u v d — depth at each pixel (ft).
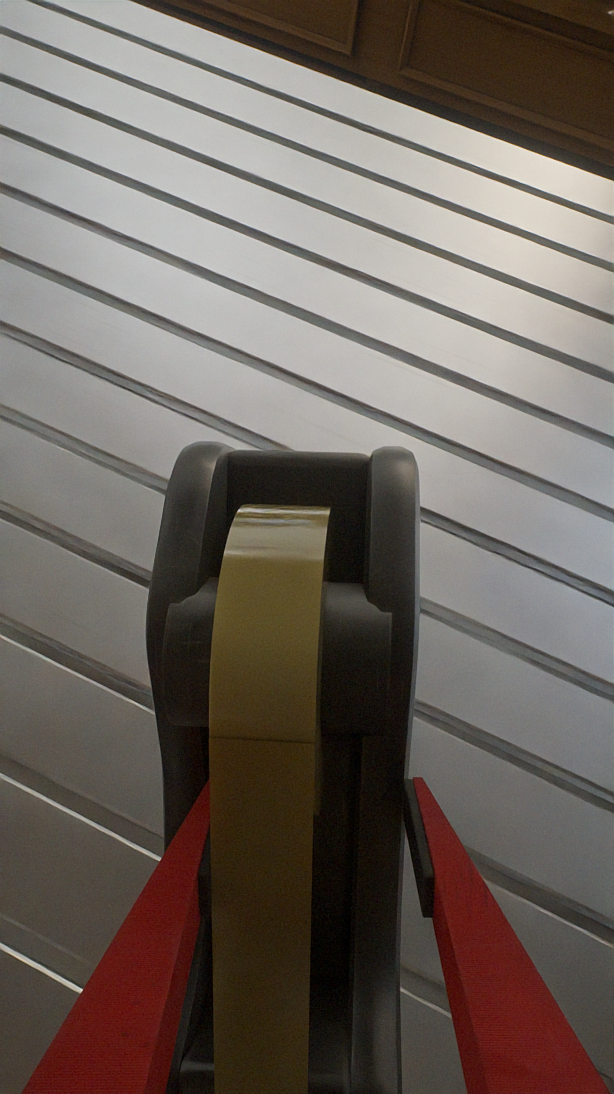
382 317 1.698
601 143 3.654
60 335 1.569
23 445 1.422
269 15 3.867
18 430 1.438
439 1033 1.021
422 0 3.514
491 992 0.354
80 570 1.305
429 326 1.699
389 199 1.912
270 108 2.053
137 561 1.326
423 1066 1.001
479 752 1.219
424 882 0.443
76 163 1.880
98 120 1.978
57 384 1.503
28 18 2.138
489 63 3.603
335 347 1.636
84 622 1.259
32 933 1.032
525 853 1.149
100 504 1.376
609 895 1.132
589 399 1.638
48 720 1.172
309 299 1.701
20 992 0.994
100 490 1.391
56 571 1.300
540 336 1.721
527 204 1.962
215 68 2.124
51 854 1.079
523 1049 0.325
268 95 2.082
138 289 1.659
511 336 1.723
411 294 1.751
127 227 1.755
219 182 1.873
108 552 1.330
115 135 1.921
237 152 1.941
